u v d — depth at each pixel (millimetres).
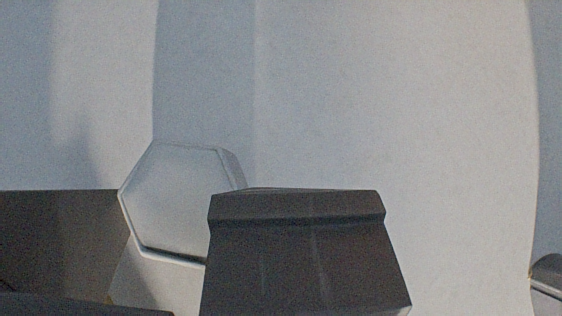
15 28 159
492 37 166
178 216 112
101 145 156
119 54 159
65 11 160
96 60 159
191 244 111
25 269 58
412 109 161
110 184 154
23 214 59
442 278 155
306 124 159
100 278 93
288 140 158
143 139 156
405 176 158
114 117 157
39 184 153
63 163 154
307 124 159
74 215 82
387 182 158
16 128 155
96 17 160
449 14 166
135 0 162
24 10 160
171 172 113
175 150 114
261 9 163
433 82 162
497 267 156
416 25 165
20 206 58
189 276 152
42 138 155
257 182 156
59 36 159
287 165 157
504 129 162
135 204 112
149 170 113
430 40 164
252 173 157
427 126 161
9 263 54
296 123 159
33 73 157
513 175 160
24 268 58
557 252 158
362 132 159
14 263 55
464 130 161
